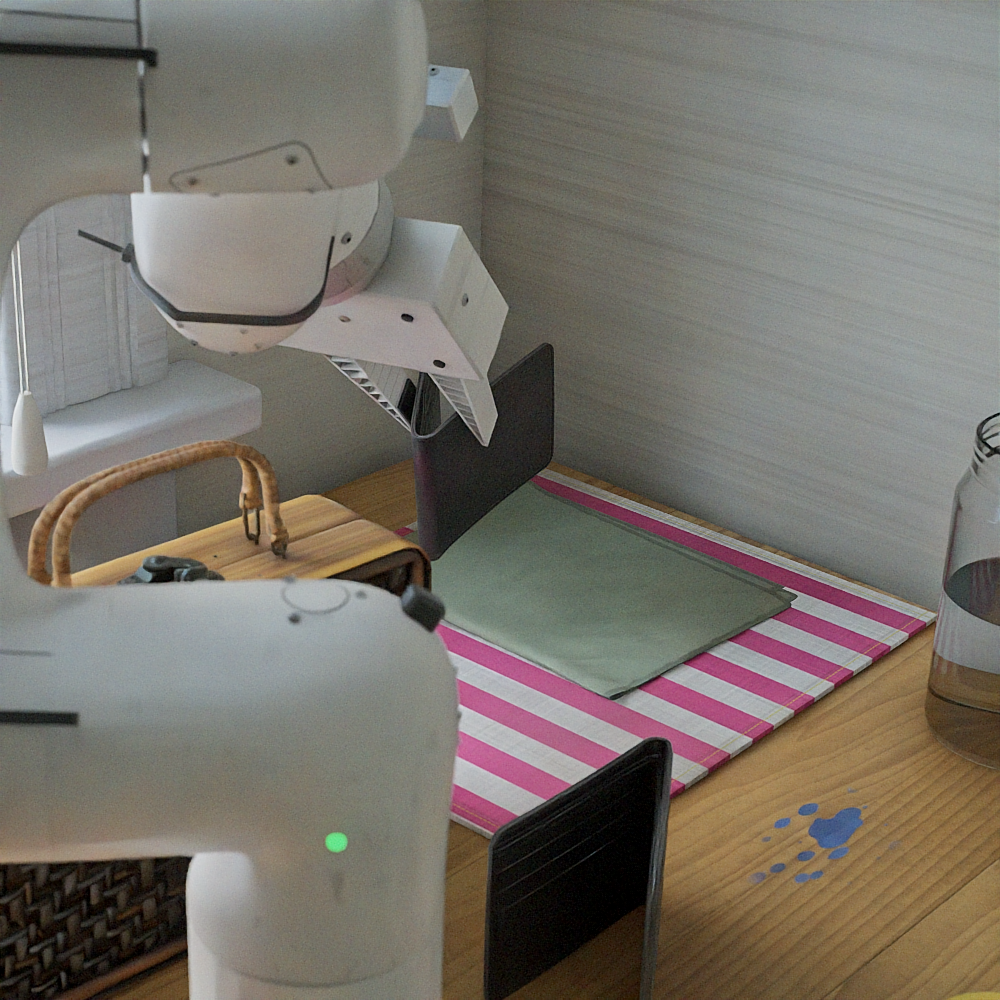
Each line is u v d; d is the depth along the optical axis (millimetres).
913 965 922
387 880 610
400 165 1352
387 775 596
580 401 1416
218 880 632
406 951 629
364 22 612
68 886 848
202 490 1310
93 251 1164
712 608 1204
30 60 596
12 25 595
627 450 1400
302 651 591
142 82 662
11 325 1133
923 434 1234
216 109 609
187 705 581
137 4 611
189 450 854
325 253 808
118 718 578
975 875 986
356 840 600
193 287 816
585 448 1426
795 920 949
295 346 1034
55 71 598
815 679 1142
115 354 1198
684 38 1267
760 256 1277
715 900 961
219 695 583
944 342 1205
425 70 634
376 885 608
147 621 592
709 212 1293
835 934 940
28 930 843
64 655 582
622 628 1178
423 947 638
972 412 1206
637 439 1390
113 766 578
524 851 867
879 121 1191
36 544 825
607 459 1415
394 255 944
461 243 943
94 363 1189
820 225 1240
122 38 599
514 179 1397
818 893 968
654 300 1345
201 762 582
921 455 1239
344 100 614
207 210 756
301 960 615
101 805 582
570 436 1432
